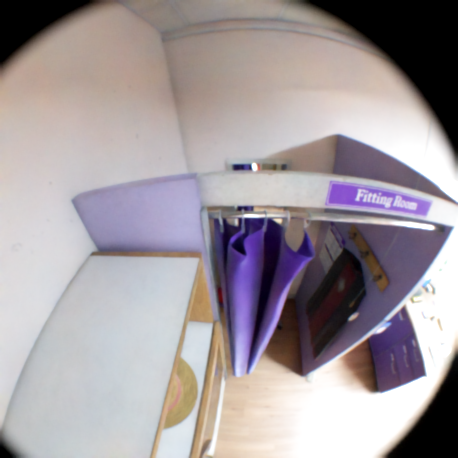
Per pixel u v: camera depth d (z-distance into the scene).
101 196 0.367
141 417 0.175
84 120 0.374
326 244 1.378
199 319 0.601
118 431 0.157
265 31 0.538
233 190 0.332
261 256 0.478
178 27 0.583
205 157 1.305
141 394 0.201
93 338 0.274
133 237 0.440
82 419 0.164
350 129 0.861
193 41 0.676
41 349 0.254
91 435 0.147
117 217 0.403
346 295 0.915
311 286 1.712
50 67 0.192
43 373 0.216
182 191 0.333
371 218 0.345
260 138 1.122
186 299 0.317
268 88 0.851
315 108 0.855
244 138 1.147
